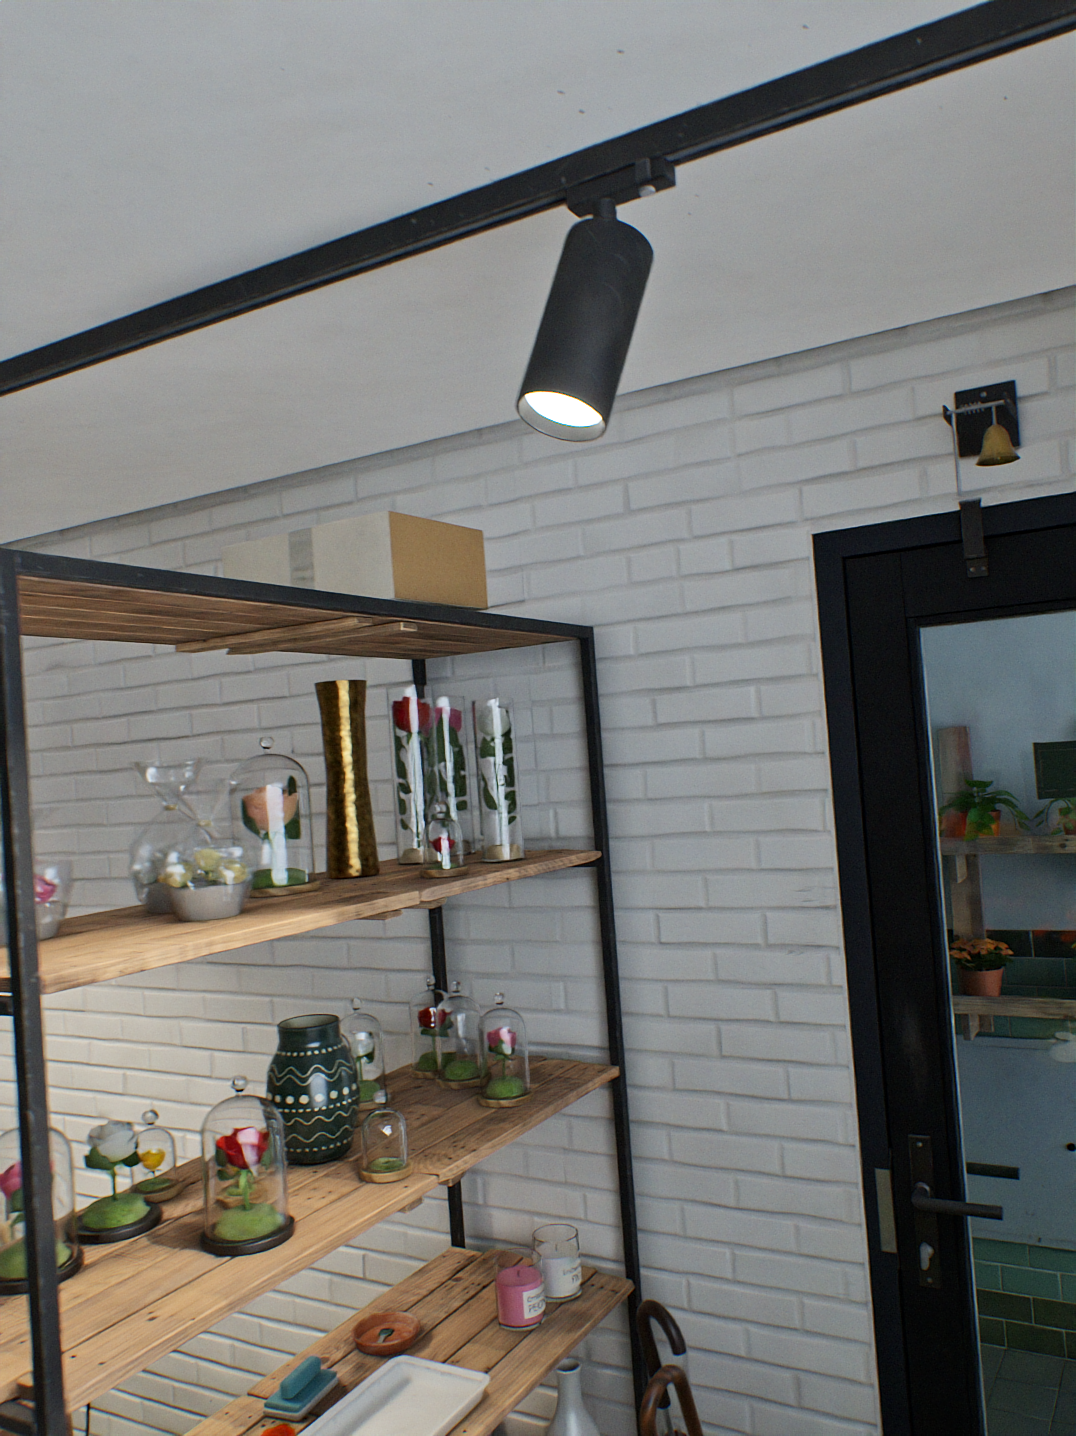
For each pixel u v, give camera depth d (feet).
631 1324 6.701
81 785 9.211
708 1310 6.593
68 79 3.414
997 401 5.453
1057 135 4.150
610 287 3.832
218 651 8.448
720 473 6.503
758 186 4.373
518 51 3.432
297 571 5.677
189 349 5.614
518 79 3.574
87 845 9.181
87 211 4.202
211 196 4.157
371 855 6.048
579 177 4.016
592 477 6.907
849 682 6.162
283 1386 5.522
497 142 3.930
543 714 7.094
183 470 7.787
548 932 7.090
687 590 6.609
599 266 3.840
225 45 3.307
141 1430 8.941
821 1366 6.268
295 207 4.282
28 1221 3.451
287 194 4.182
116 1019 9.031
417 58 3.432
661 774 6.704
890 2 3.326
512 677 7.201
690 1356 6.647
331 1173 5.251
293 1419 5.452
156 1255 4.476
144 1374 8.921
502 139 3.913
